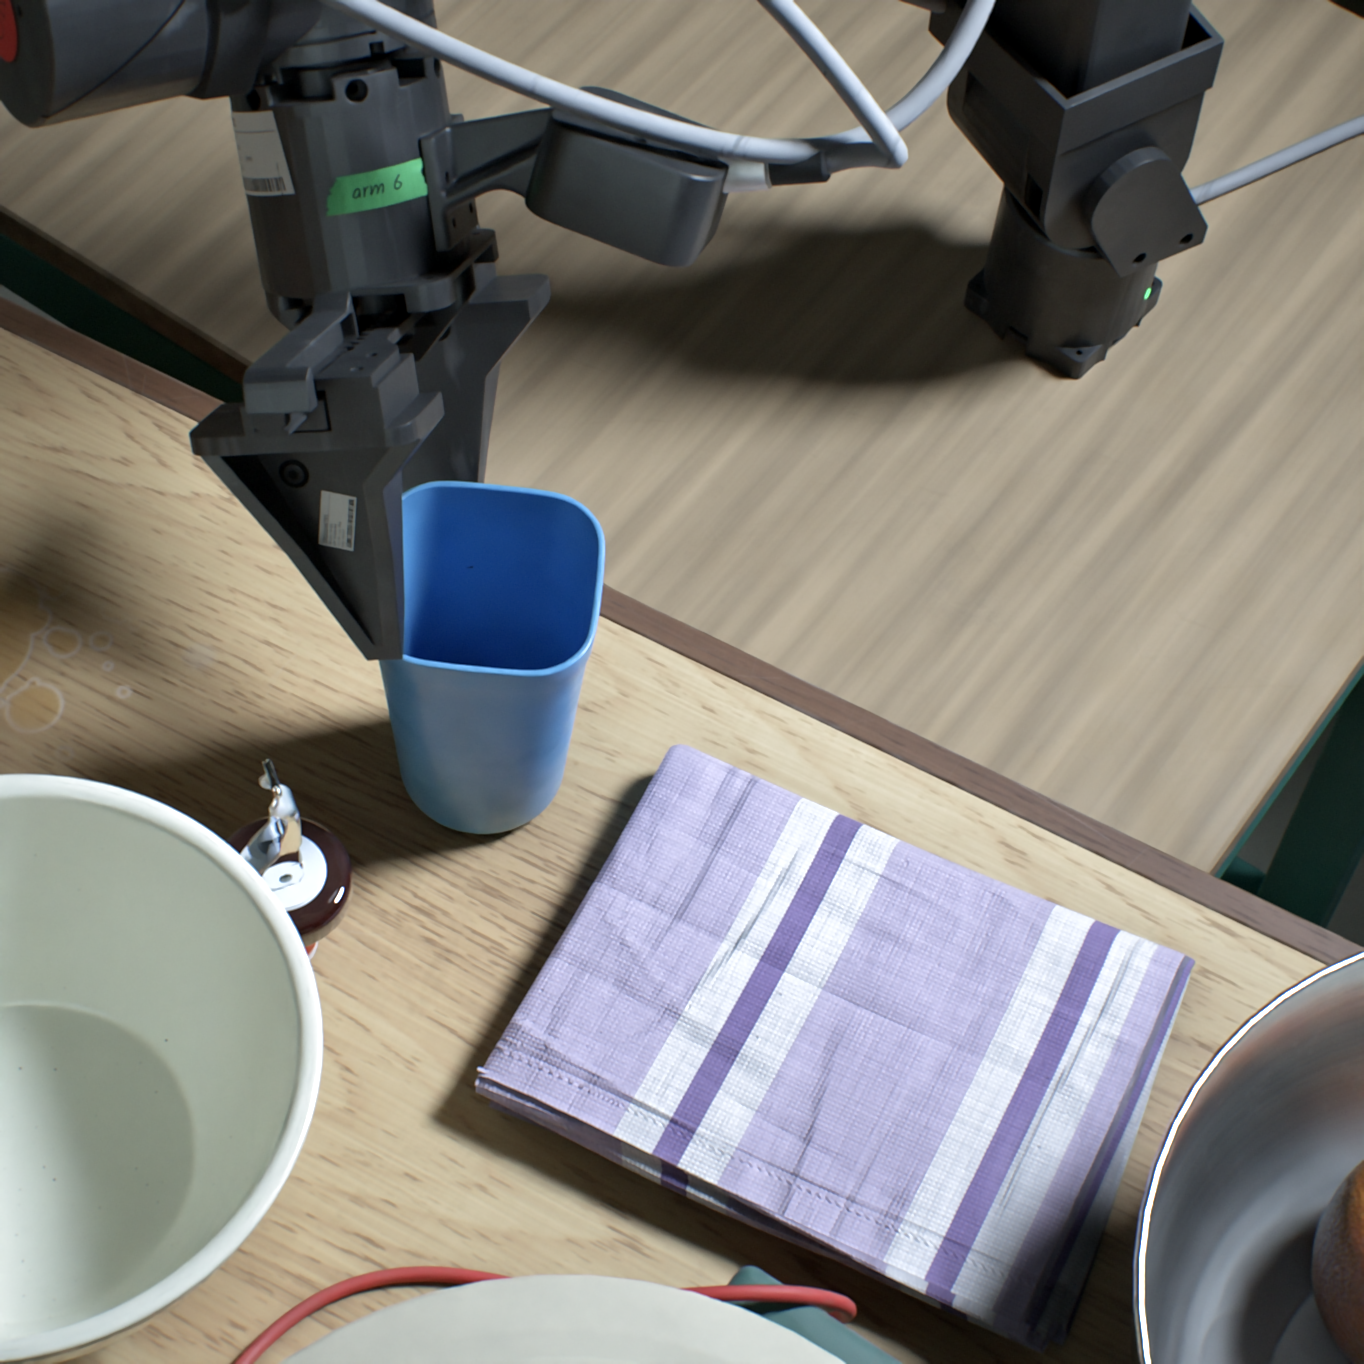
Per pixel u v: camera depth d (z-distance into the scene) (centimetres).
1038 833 91.2
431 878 88.7
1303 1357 82.1
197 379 109.6
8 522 94.9
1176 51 97.0
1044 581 103.4
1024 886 90.1
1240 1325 81.8
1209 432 107.8
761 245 111.3
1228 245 113.0
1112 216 99.7
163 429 97.5
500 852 89.4
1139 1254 74.3
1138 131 98.4
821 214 112.4
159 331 108.5
